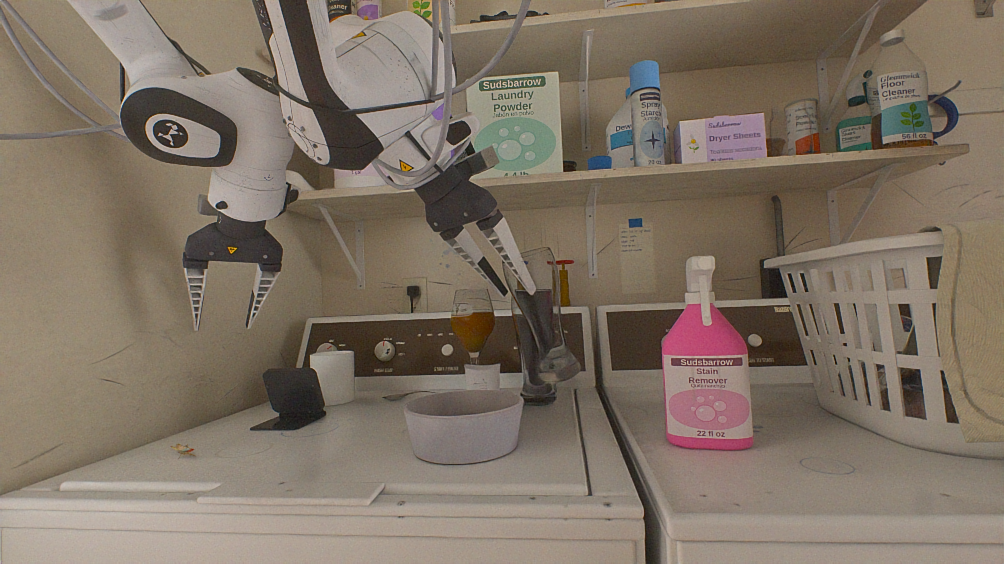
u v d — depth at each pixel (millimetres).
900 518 361
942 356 438
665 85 1216
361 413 773
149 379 745
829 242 1152
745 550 374
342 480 475
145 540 458
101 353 668
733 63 1179
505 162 1024
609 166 980
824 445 534
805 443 544
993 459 467
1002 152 1115
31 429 575
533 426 649
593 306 1213
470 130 529
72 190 638
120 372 696
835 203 1151
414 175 421
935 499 387
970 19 1135
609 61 1144
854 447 523
